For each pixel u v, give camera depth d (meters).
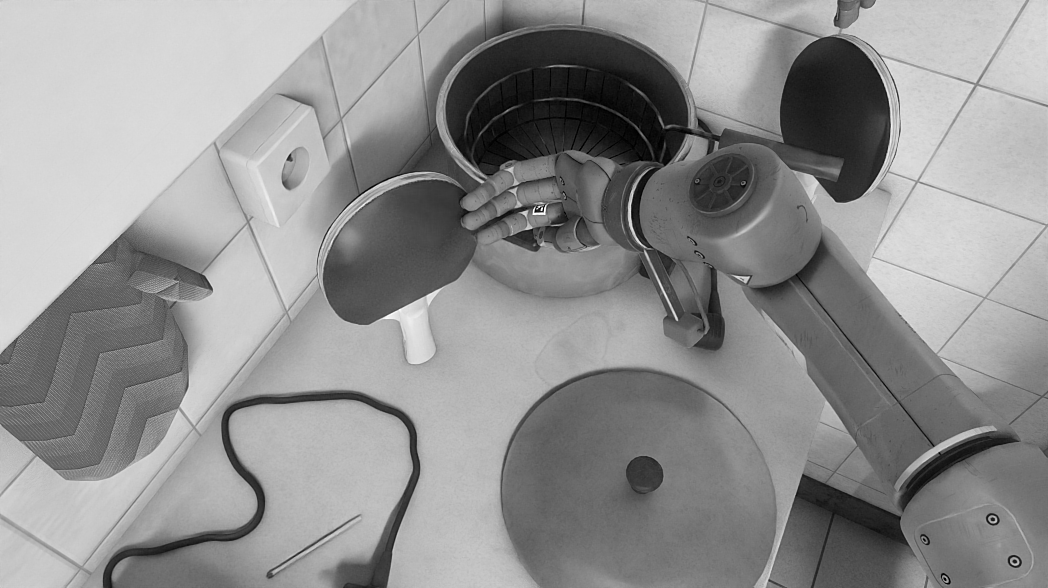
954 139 0.906
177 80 0.183
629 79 0.911
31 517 0.621
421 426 0.803
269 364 0.840
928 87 0.873
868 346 0.471
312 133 0.700
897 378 0.452
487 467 0.779
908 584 1.584
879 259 1.092
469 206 0.667
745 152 0.503
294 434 0.796
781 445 0.796
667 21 0.962
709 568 0.707
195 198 0.652
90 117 0.165
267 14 0.202
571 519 0.728
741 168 0.489
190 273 0.610
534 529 0.729
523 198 0.699
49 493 0.629
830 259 0.514
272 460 0.781
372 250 0.669
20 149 0.153
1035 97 0.828
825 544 1.626
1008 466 0.388
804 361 0.497
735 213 0.484
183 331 0.705
